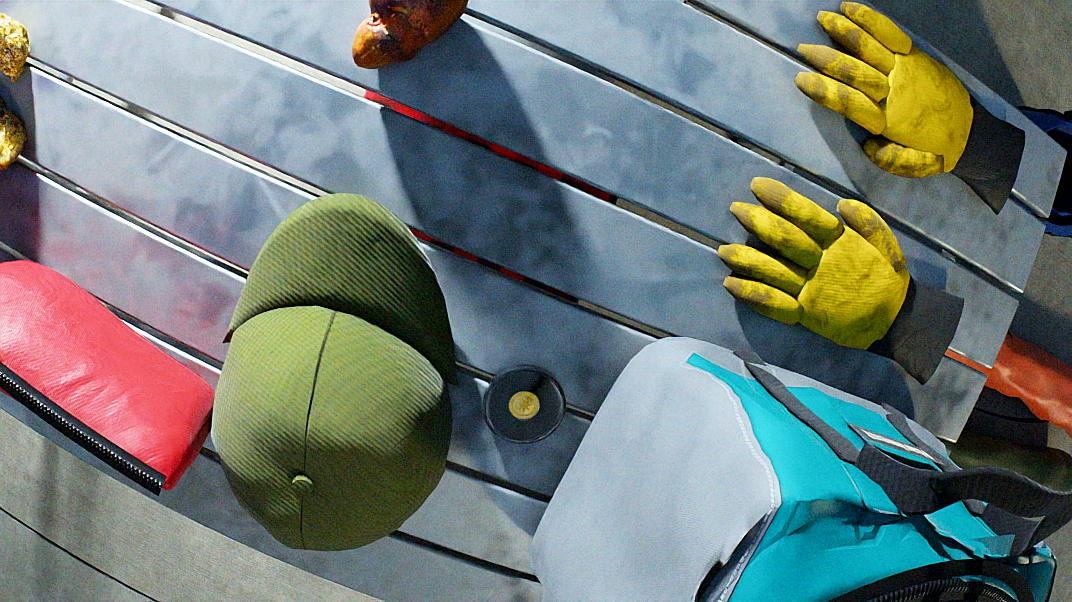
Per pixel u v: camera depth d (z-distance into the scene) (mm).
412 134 444
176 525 1161
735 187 450
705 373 361
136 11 433
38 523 1162
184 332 454
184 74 438
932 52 444
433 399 417
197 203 446
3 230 445
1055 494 209
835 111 447
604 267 454
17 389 338
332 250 419
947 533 252
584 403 462
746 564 243
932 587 226
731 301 458
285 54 439
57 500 1156
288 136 443
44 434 461
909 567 232
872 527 244
